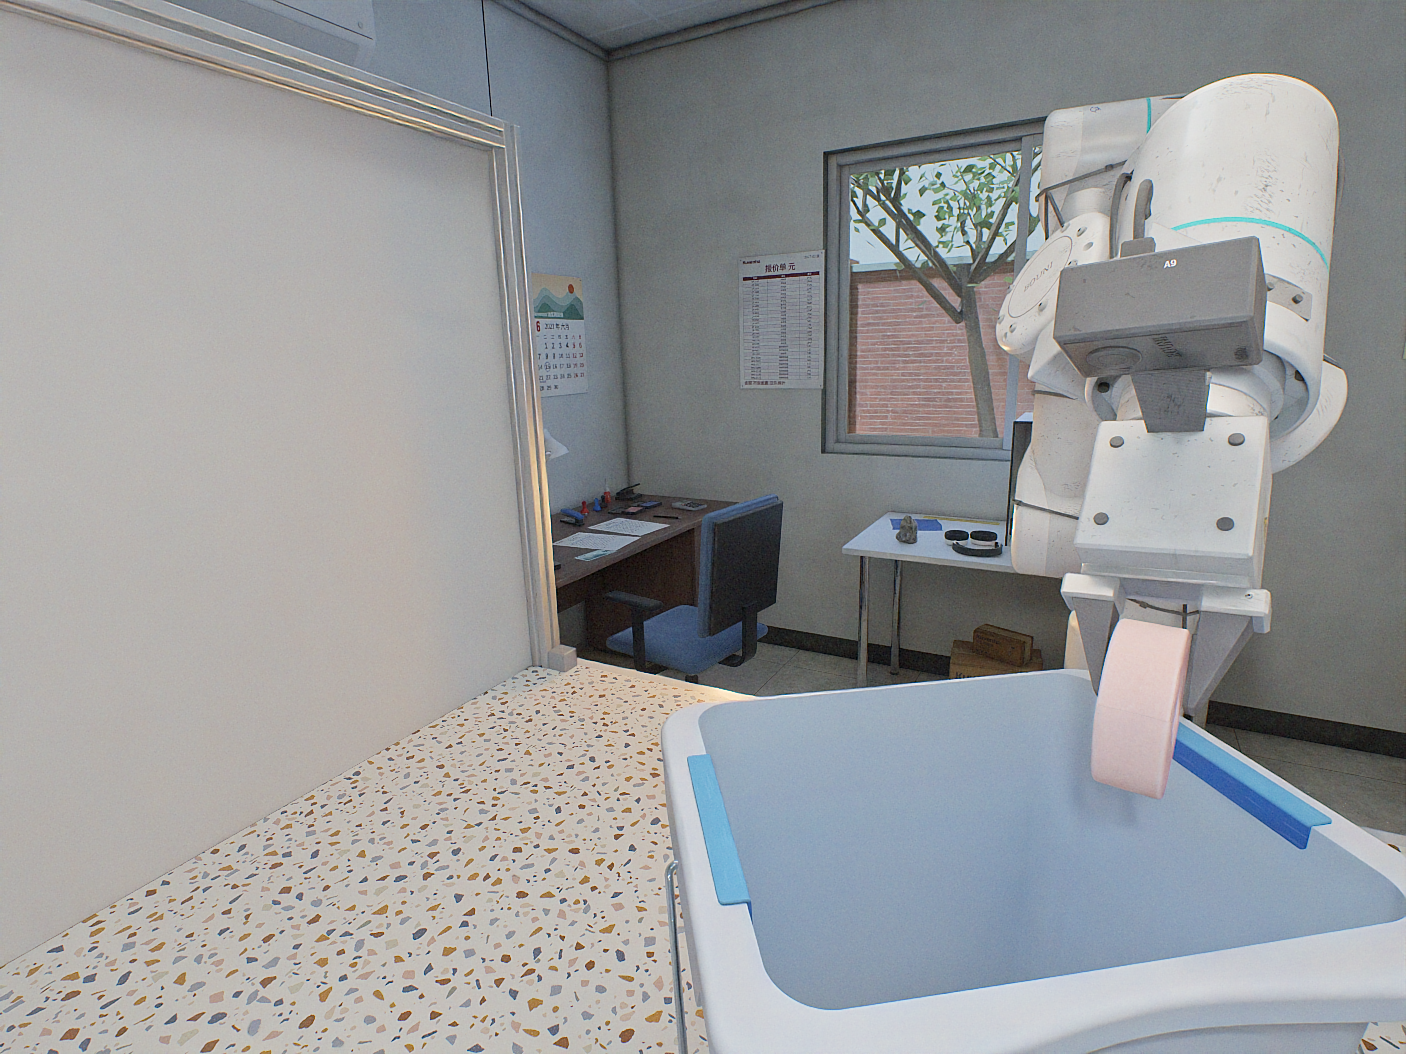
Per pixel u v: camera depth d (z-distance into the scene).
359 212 0.977
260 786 0.923
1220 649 0.290
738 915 0.306
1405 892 0.304
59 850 0.738
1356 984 0.262
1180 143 0.387
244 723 0.898
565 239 3.337
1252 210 0.343
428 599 1.139
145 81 0.748
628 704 1.207
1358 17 2.208
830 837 0.522
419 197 1.059
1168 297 0.267
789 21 3.035
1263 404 0.327
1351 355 2.390
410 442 1.083
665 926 0.737
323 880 0.815
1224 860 0.398
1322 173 0.358
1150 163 0.403
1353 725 2.601
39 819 0.722
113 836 0.781
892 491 3.253
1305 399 0.339
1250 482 0.298
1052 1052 0.251
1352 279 2.348
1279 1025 0.296
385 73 2.462
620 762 1.036
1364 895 0.323
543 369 3.277
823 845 0.523
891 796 0.523
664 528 3.090
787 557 3.581
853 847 0.526
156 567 0.797
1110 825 0.489
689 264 3.500
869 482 3.296
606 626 3.619
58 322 0.703
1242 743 2.685
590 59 3.376
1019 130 2.768
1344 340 2.391
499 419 1.241
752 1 2.995
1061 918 0.541
